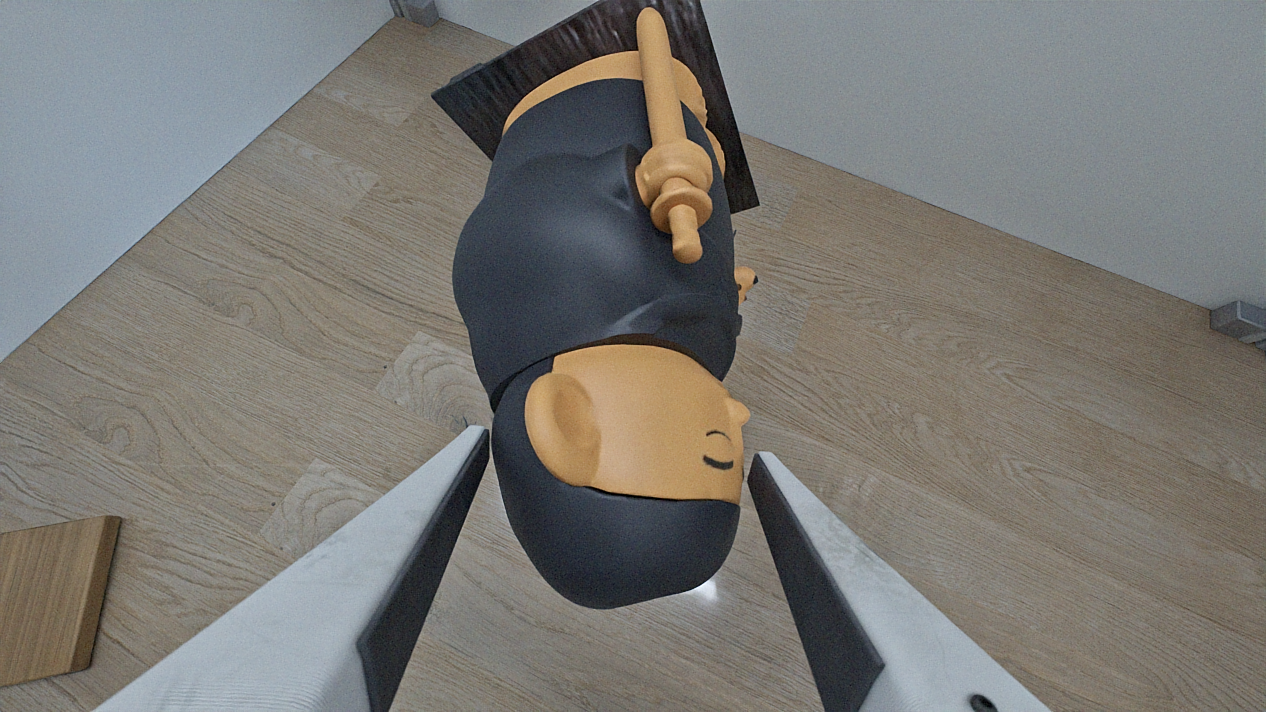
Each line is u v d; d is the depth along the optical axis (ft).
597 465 0.286
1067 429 1.523
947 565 1.344
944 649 0.206
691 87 0.437
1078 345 1.647
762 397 1.517
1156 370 1.622
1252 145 1.289
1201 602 1.337
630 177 0.313
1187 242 1.570
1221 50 1.164
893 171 1.821
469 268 0.342
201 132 1.668
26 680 1.094
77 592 1.165
